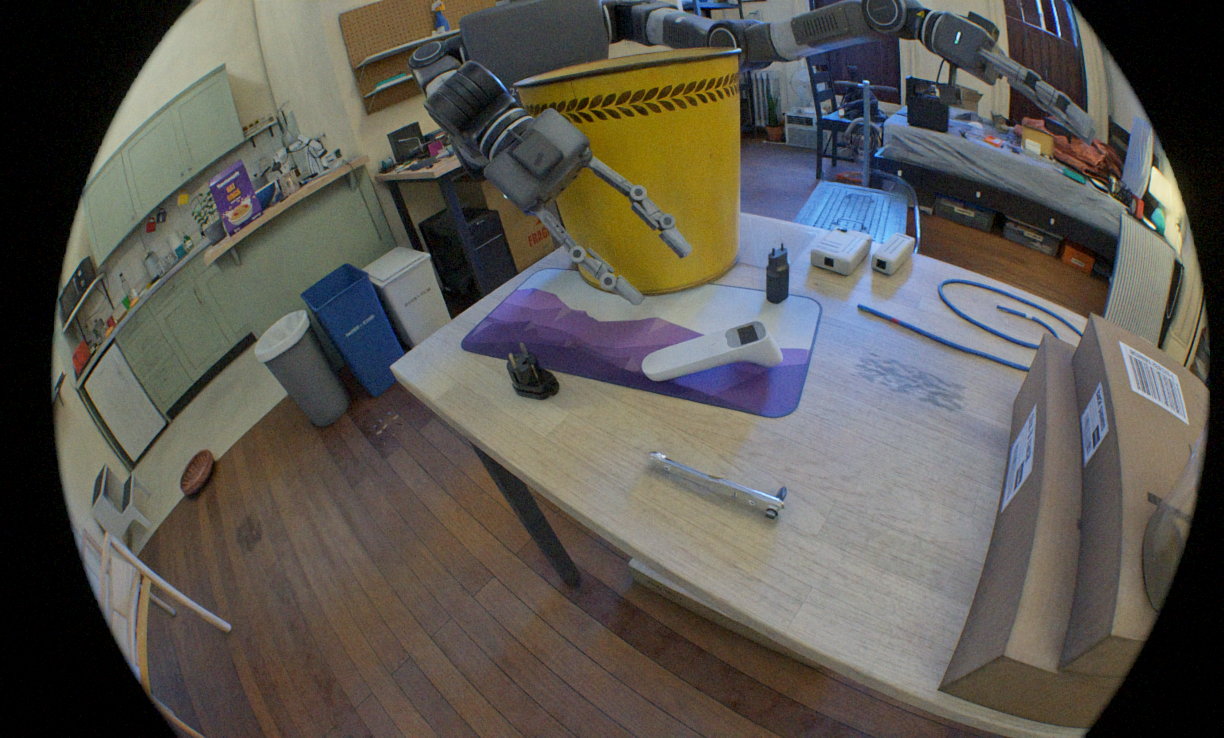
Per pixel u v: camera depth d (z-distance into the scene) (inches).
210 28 55.78
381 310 66.70
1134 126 34.83
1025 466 10.35
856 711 28.01
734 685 32.64
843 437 15.65
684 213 21.23
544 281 27.90
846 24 16.26
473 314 26.62
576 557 45.01
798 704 30.00
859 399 16.81
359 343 65.31
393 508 52.98
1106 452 6.72
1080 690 4.21
